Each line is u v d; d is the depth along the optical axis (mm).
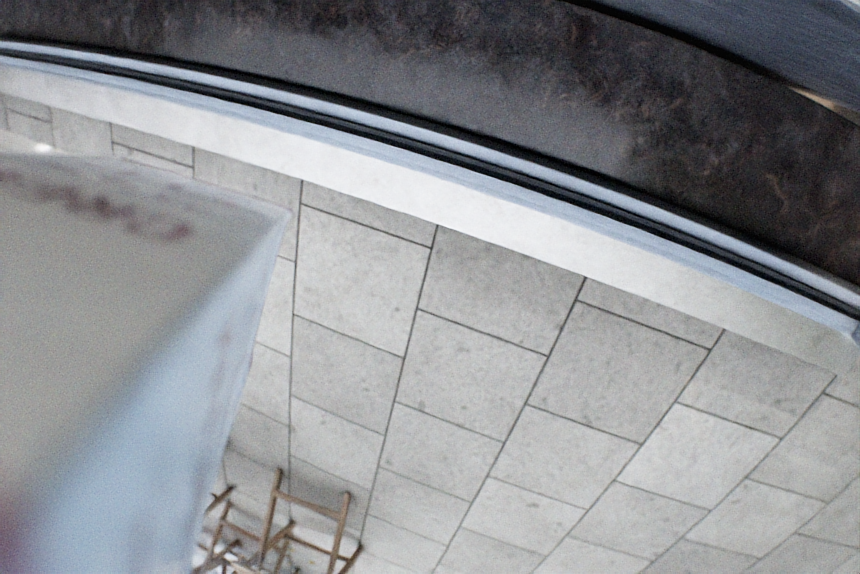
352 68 701
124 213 62
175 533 52
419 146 685
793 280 598
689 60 551
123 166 121
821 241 596
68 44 839
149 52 788
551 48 603
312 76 726
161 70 755
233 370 92
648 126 613
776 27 237
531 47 610
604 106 619
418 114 708
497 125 681
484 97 666
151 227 61
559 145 667
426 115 705
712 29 393
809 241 604
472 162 673
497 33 614
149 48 784
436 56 655
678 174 630
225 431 118
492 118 678
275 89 714
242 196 149
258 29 709
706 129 587
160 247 53
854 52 184
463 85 666
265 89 718
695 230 623
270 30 704
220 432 95
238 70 757
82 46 827
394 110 716
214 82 738
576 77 612
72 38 823
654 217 635
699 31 460
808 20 175
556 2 569
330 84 724
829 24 161
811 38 210
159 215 70
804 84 498
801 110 525
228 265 59
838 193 555
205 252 60
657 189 651
